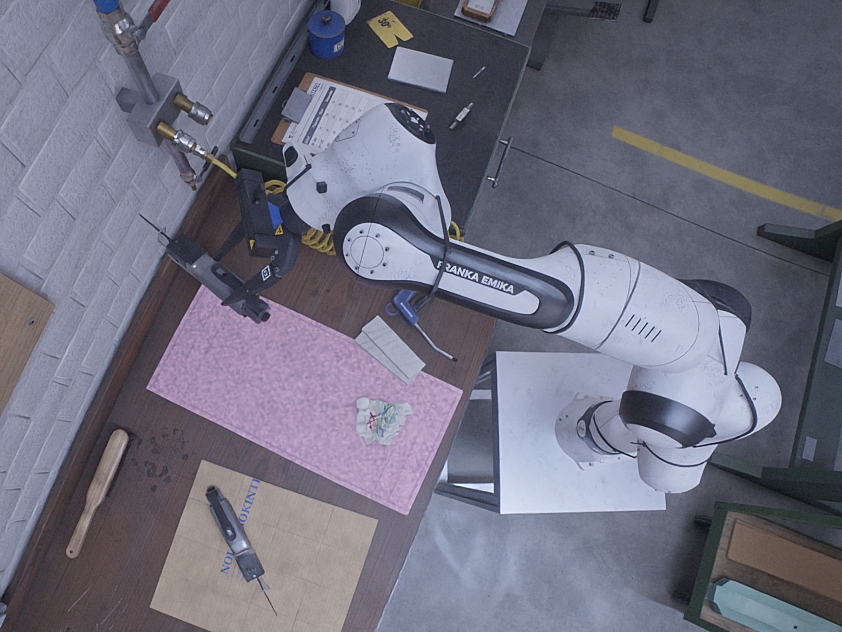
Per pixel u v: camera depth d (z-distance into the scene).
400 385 1.099
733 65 2.304
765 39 2.331
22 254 0.680
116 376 1.061
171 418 1.096
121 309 1.026
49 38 0.560
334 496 1.058
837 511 1.807
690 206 2.150
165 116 0.726
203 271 0.801
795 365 1.991
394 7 1.256
